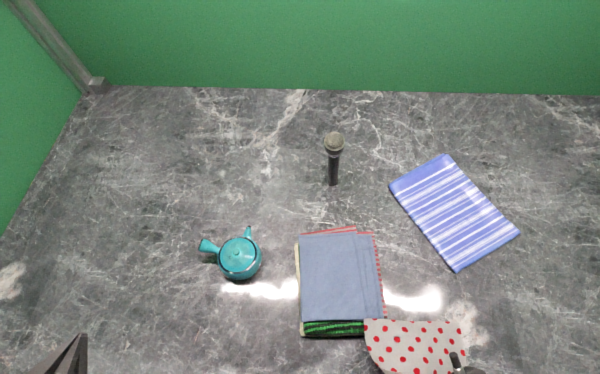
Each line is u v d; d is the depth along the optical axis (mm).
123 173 828
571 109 834
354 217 728
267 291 661
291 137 849
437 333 594
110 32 827
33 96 824
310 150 825
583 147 777
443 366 554
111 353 624
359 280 627
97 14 786
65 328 652
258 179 793
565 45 738
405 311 626
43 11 793
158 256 713
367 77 872
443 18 711
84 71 934
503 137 806
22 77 793
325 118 873
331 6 712
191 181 803
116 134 894
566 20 689
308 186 774
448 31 736
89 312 664
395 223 715
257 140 852
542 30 713
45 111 860
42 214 785
